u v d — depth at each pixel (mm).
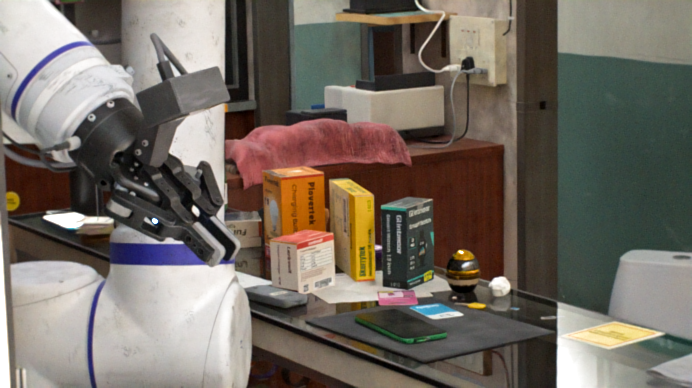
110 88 1529
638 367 2384
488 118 4378
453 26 4388
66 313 2122
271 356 2730
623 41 5383
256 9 5275
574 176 5655
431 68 4558
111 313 2114
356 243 2916
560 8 5615
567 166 5678
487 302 2775
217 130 2143
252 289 2840
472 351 2483
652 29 5268
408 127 4407
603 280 5595
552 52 4269
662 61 5248
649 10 5269
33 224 3518
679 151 5232
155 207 1485
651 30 5272
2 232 1108
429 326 2582
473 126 4435
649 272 4375
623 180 5458
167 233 1489
